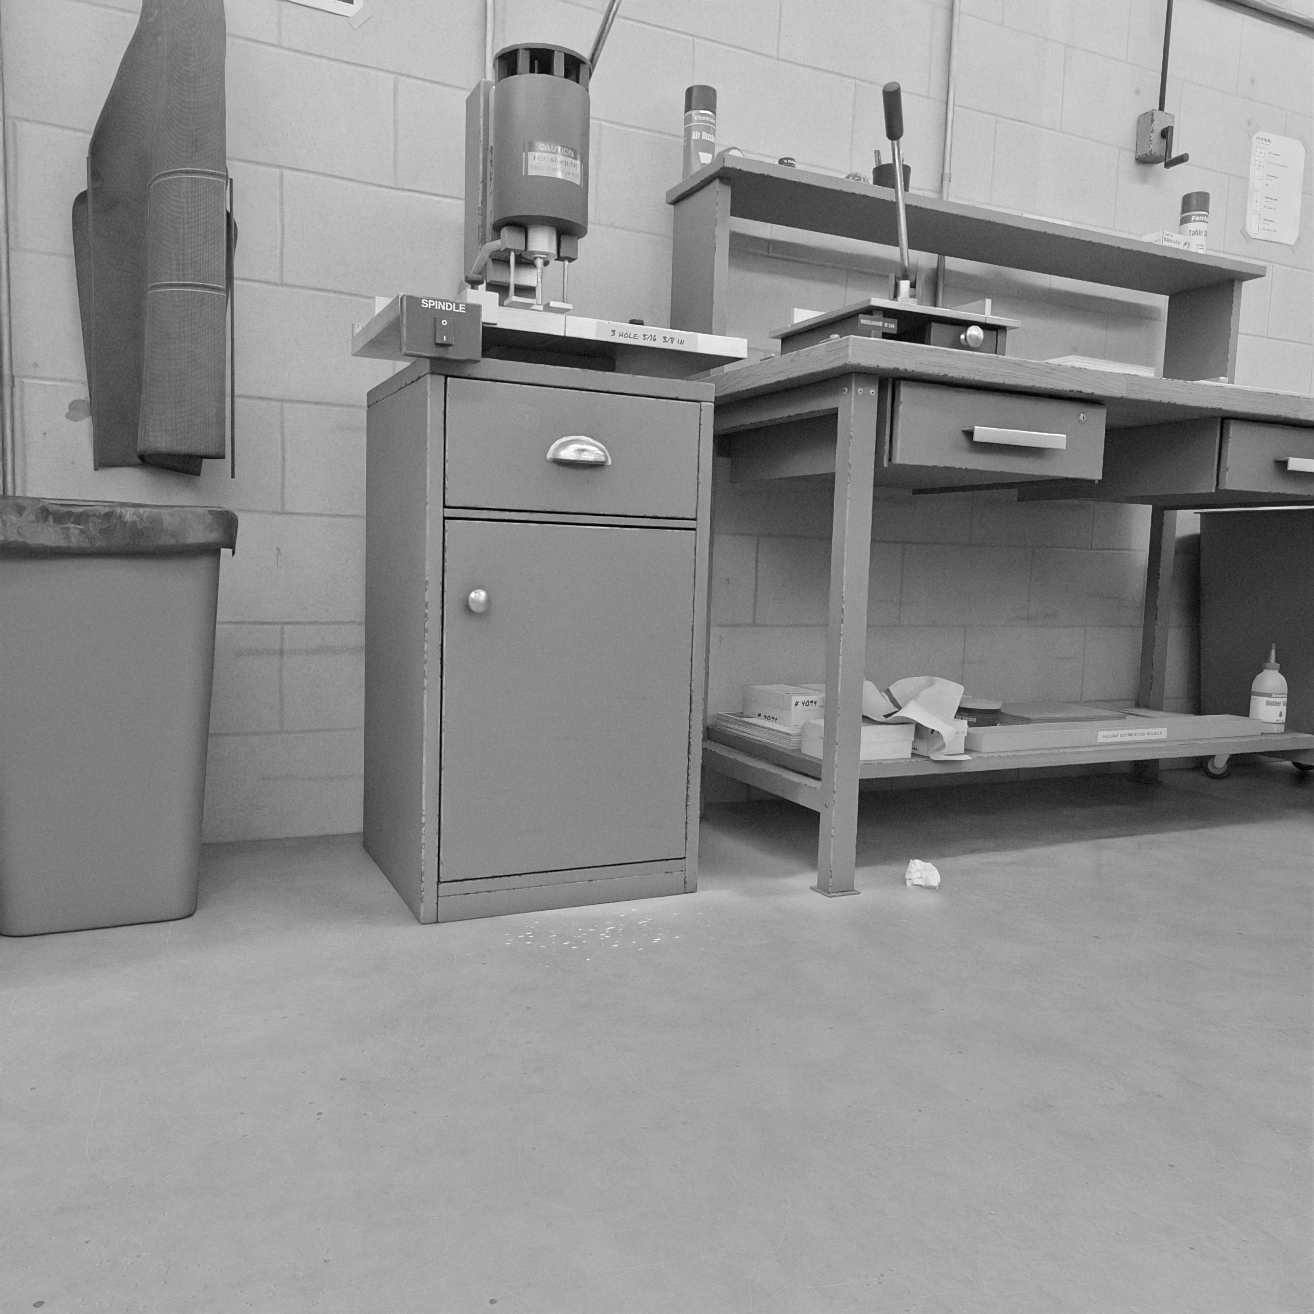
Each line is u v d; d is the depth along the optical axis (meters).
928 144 2.552
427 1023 1.279
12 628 1.456
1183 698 3.094
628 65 2.222
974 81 2.592
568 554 1.654
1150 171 2.856
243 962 1.450
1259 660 2.825
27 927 1.518
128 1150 0.998
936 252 2.537
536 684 1.651
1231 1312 0.830
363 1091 1.115
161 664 1.539
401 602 1.710
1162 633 2.864
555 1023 1.289
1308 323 3.171
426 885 1.608
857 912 1.735
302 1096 1.102
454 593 1.584
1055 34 2.681
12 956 1.451
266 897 1.720
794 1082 1.162
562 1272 0.845
